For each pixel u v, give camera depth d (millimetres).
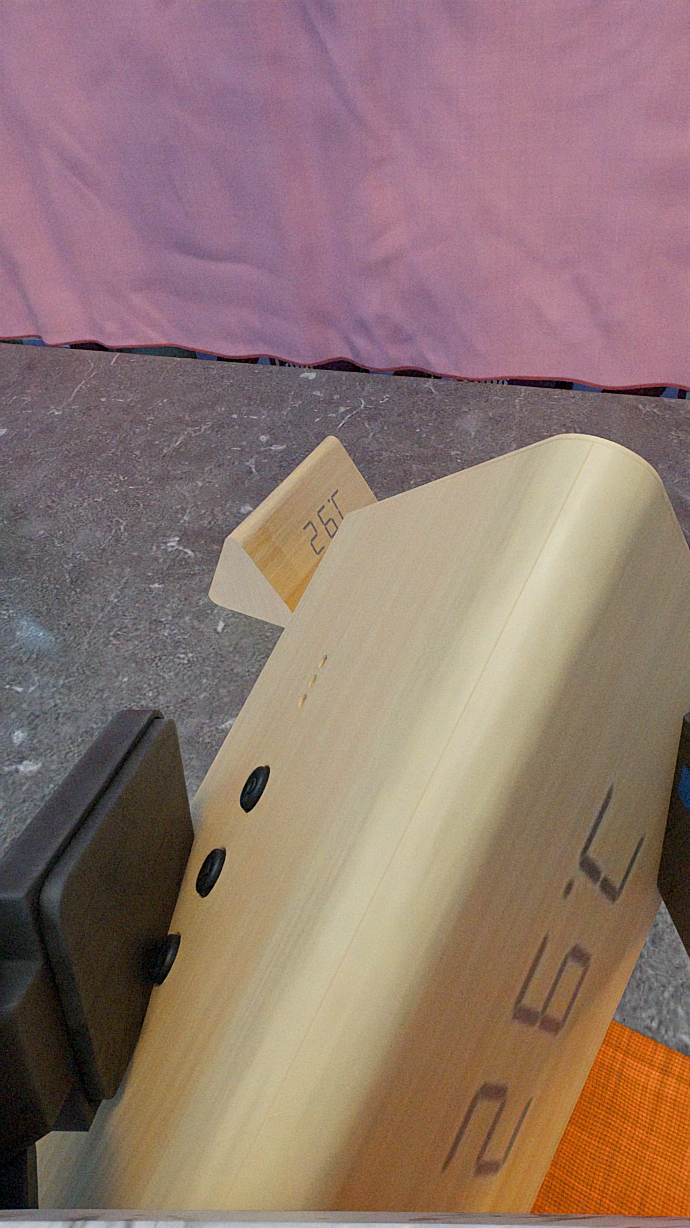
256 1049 63
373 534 111
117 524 576
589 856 85
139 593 517
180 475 615
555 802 73
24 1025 67
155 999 91
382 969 61
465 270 608
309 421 655
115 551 553
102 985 79
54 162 673
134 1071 85
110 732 96
